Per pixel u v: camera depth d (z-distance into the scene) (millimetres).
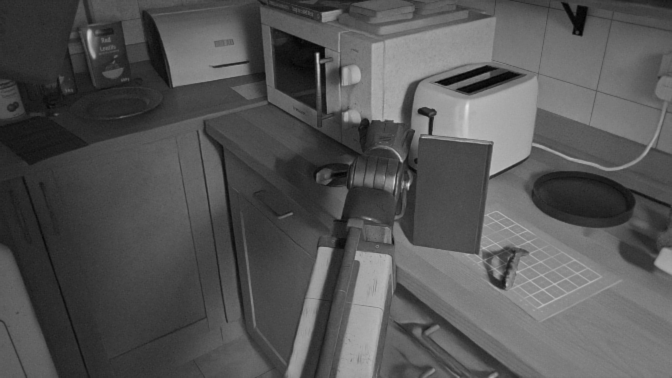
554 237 985
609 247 956
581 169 1202
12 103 1492
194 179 1612
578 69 1235
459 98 1052
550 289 859
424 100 1105
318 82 1229
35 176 1357
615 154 1211
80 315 1572
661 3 978
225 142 1404
